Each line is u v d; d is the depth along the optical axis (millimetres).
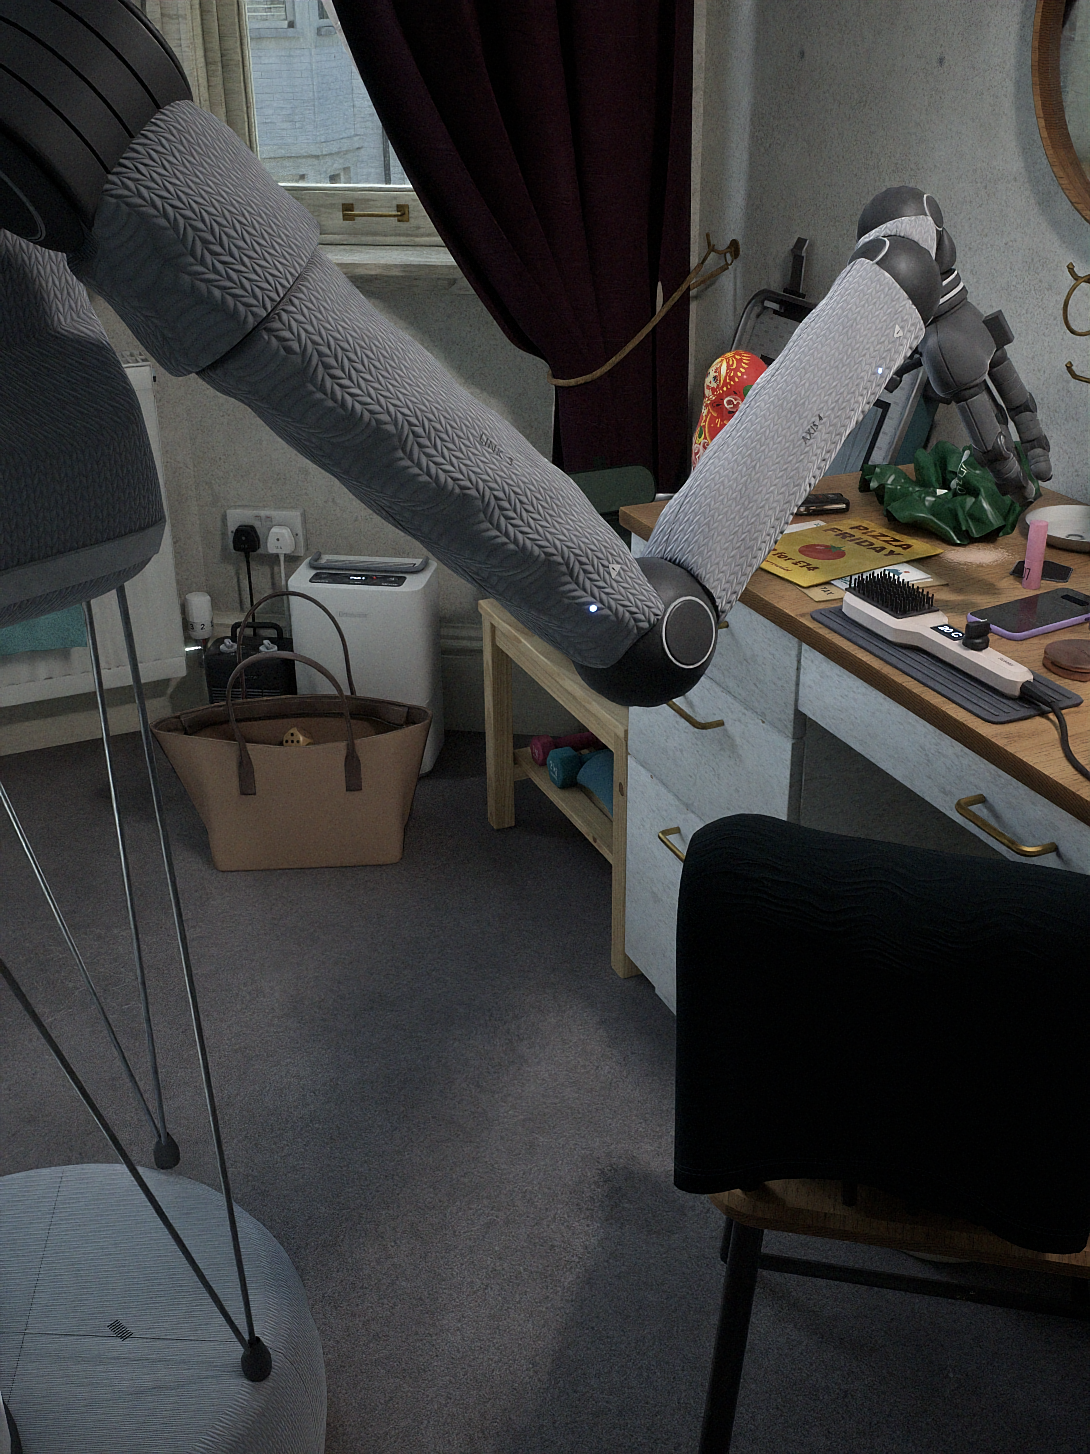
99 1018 2263
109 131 890
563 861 2650
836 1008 1035
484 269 2503
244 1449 1416
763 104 2521
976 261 2122
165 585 2910
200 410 2929
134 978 2352
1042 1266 1239
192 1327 1514
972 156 2091
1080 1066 1022
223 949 2419
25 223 919
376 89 2363
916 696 1464
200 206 921
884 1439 1607
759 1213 1280
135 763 2992
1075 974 1006
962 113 2094
